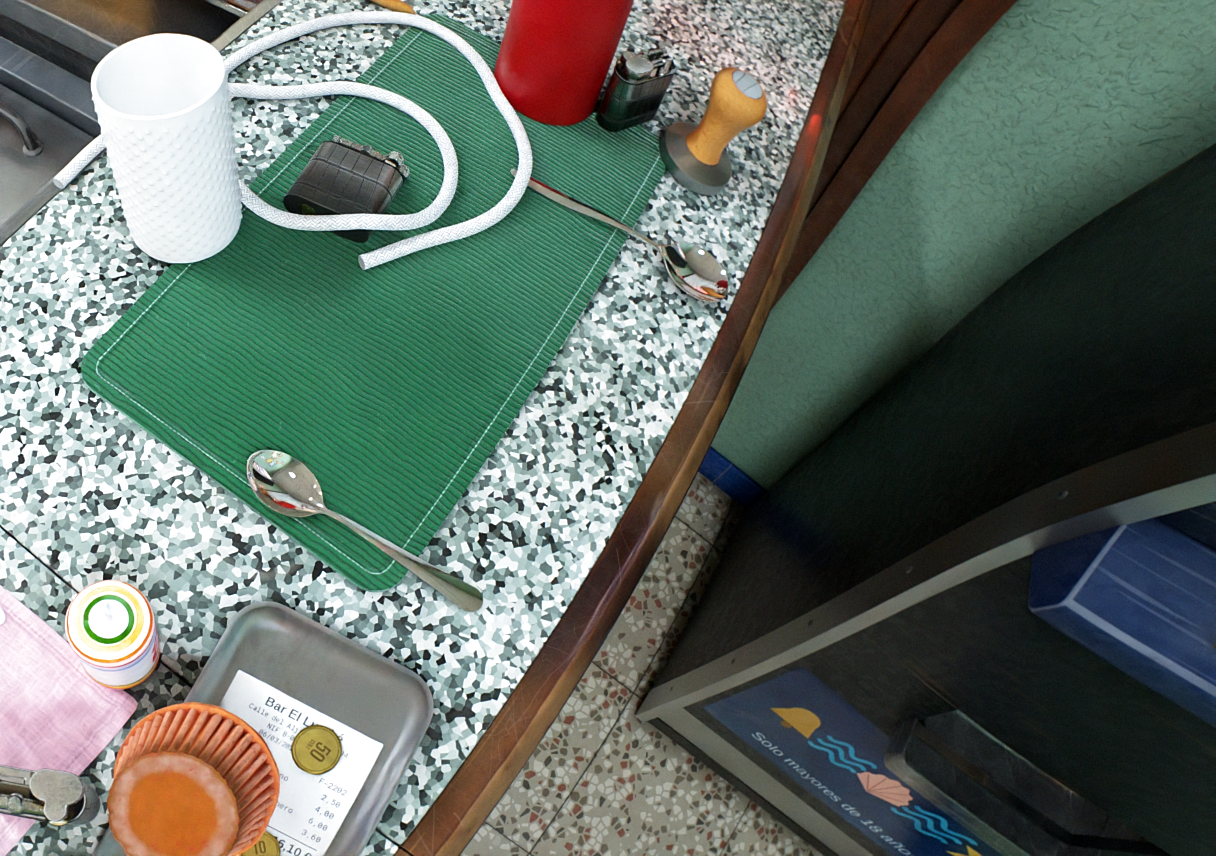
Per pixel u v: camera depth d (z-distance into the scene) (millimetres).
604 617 452
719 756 1263
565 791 1351
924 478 782
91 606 408
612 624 463
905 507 797
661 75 541
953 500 688
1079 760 652
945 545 659
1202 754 555
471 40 626
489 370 509
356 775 420
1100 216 668
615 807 1329
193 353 524
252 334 527
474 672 441
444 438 493
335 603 462
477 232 546
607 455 486
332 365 516
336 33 638
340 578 467
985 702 696
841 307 1066
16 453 508
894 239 915
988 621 630
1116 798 652
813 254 1037
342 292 536
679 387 501
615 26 501
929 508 734
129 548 481
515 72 569
